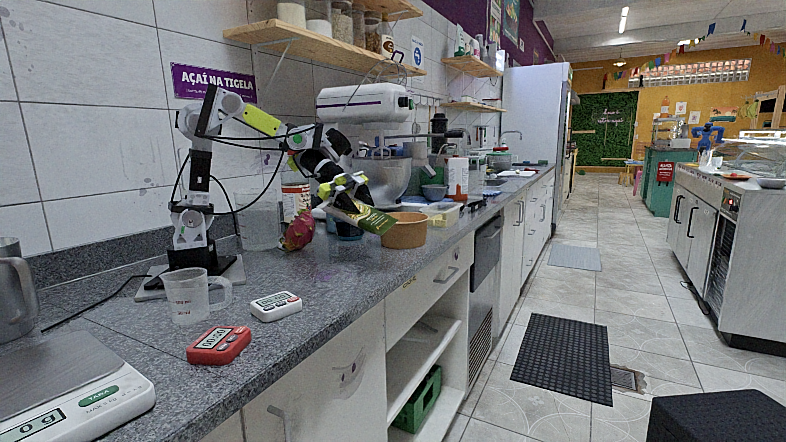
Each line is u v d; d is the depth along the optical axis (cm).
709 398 126.0
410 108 128.1
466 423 159.4
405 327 97.6
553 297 279.7
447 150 288.4
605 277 316.1
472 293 163.1
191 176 77.4
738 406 122.1
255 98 125.0
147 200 97.8
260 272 86.2
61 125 80.8
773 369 191.0
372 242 108.8
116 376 44.7
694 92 924.5
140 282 81.6
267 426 56.4
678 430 116.0
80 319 65.1
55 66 79.1
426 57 240.5
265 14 125.8
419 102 216.1
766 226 190.9
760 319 199.6
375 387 85.8
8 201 74.5
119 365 45.9
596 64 1008.7
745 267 198.2
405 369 124.8
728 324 206.6
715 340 218.3
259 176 129.6
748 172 264.5
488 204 163.8
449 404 155.7
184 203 78.0
